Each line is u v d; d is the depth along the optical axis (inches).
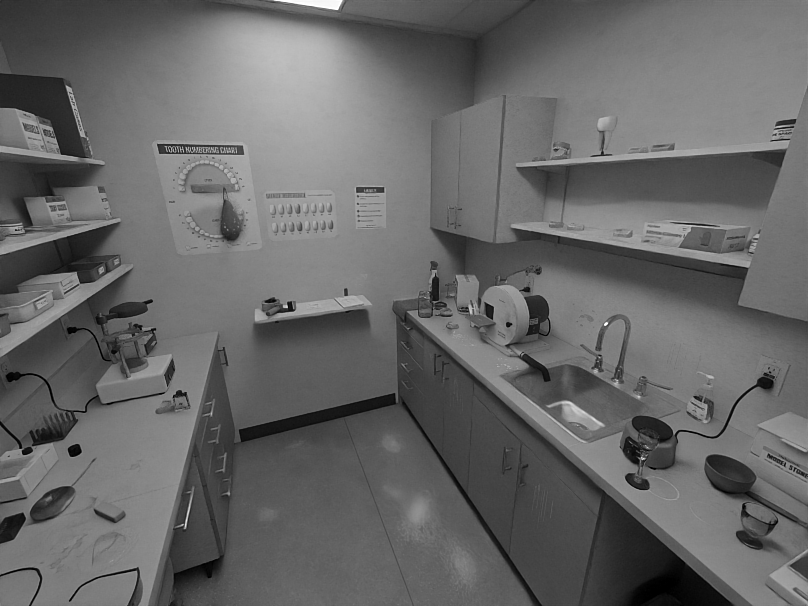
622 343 58.27
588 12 61.26
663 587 57.98
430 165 96.00
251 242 85.43
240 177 80.54
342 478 86.86
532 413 52.48
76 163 65.23
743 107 43.98
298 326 95.99
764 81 41.96
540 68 72.51
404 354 103.38
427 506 79.05
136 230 76.50
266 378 97.09
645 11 52.88
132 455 48.45
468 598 61.70
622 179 59.43
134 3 66.16
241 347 92.10
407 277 103.58
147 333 61.91
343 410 109.09
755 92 42.80
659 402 54.52
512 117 67.40
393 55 84.60
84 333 74.05
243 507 79.63
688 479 40.75
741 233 42.78
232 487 84.90
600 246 64.97
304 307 90.31
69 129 58.96
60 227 57.15
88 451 49.36
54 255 67.62
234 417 97.10
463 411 73.26
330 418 108.17
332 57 80.16
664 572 56.29
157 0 67.14
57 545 36.62
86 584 33.00
